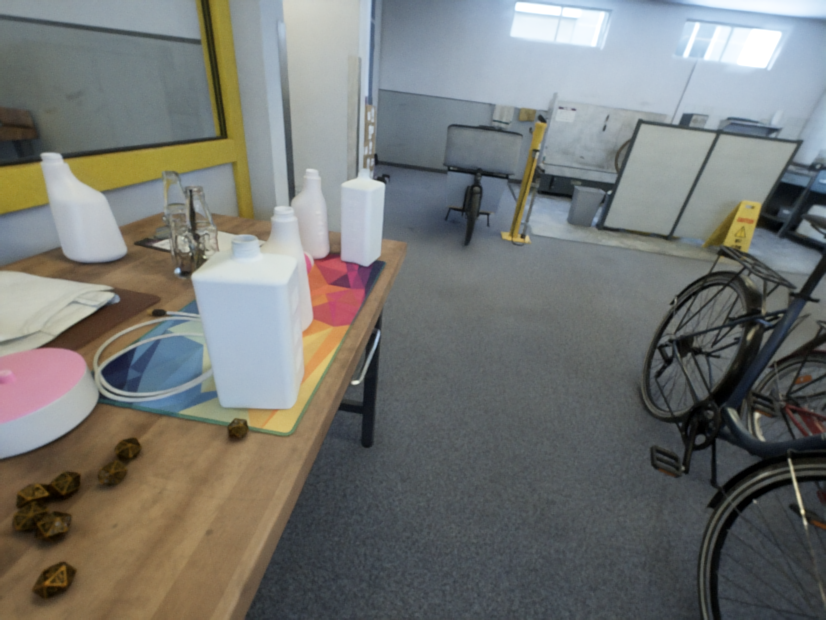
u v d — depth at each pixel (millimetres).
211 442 402
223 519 333
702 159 4080
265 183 1573
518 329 2244
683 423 1353
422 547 1084
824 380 2138
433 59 6123
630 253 3877
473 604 974
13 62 1458
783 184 6158
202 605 278
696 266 3748
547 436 1518
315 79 2480
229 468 377
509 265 3167
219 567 301
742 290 1385
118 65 1416
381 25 5983
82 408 398
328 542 1066
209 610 276
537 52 5905
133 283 673
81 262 719
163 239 845
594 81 6000
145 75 1421
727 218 4147
